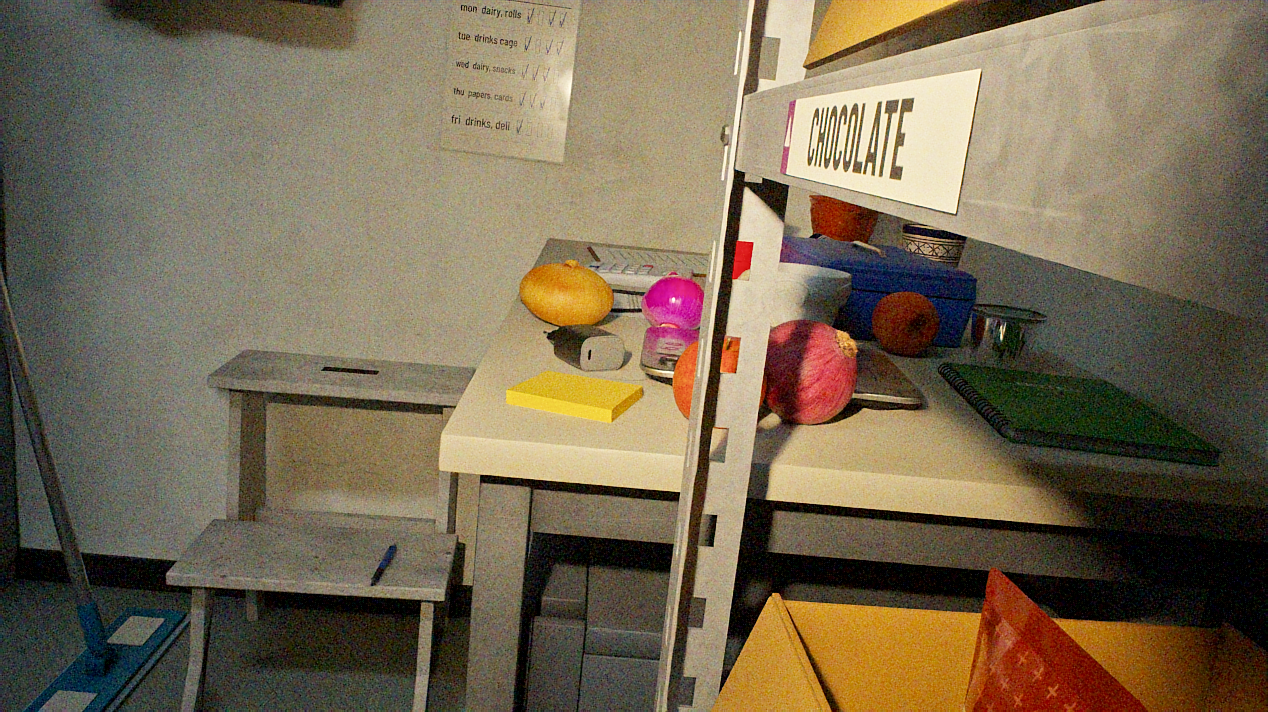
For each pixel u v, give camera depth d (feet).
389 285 5.511
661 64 5.256
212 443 5.712
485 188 5.393
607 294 2.967
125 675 4.918
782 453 1.989
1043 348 3.620
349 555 4.845
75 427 5.672
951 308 3.292
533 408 2.119
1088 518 1.961
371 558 4.837
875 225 5.016
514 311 3.189
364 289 5.514
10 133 5.271
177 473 5.751
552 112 5.296
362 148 5.329
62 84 5.216
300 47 5.197
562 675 2.277
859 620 1.544
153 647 5.191
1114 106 0.380
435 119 5.300
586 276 2.947
